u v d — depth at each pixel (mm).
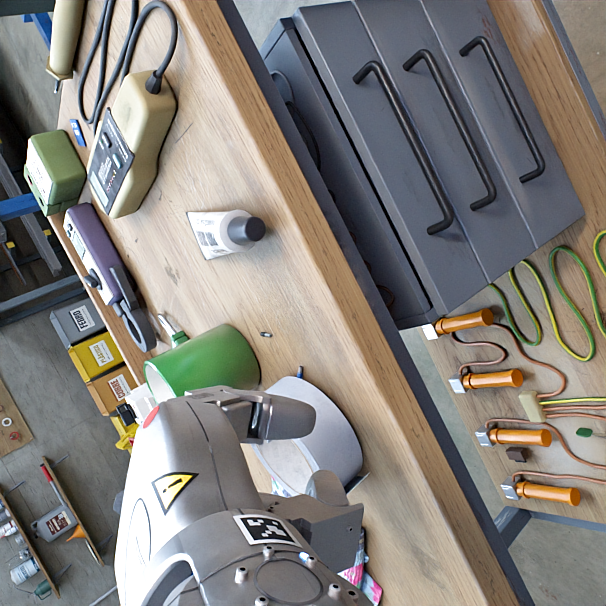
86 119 569
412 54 572
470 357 1005
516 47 691
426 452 370
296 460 468
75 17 454
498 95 643
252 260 419
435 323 1005
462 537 372
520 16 670
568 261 765
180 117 408
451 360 1050
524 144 651
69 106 601
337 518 196
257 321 461
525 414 960
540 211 639
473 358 1000
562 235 755
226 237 372
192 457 170
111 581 3905
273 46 527
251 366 490
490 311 915
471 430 1096
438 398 1530
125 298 684
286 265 381
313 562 123
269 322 443
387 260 534
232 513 143
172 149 443
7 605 3549
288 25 507
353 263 411
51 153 632
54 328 4053
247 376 489
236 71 351
